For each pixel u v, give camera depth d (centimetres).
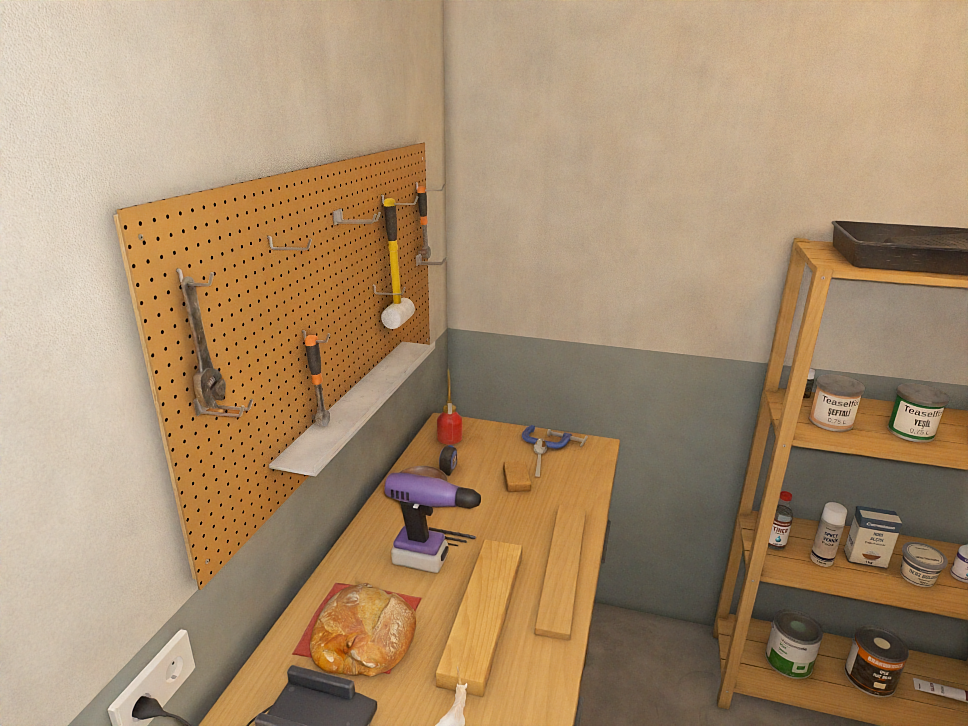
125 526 90.8
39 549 77.8
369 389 150.4
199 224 94.6
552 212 200.1
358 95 142.2
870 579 188.5
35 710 80.0
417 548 142.3
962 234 166.3
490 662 118.7
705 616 243.4
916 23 158.2
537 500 169.5
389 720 110.4
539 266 207.9
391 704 113.3
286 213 116.2
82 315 79.8
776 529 197.0
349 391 149.3
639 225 194.6
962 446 168.5
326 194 129.2
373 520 160.8
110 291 83.5
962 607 178.8
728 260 191.6
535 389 225.6
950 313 181.0
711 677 223.3
